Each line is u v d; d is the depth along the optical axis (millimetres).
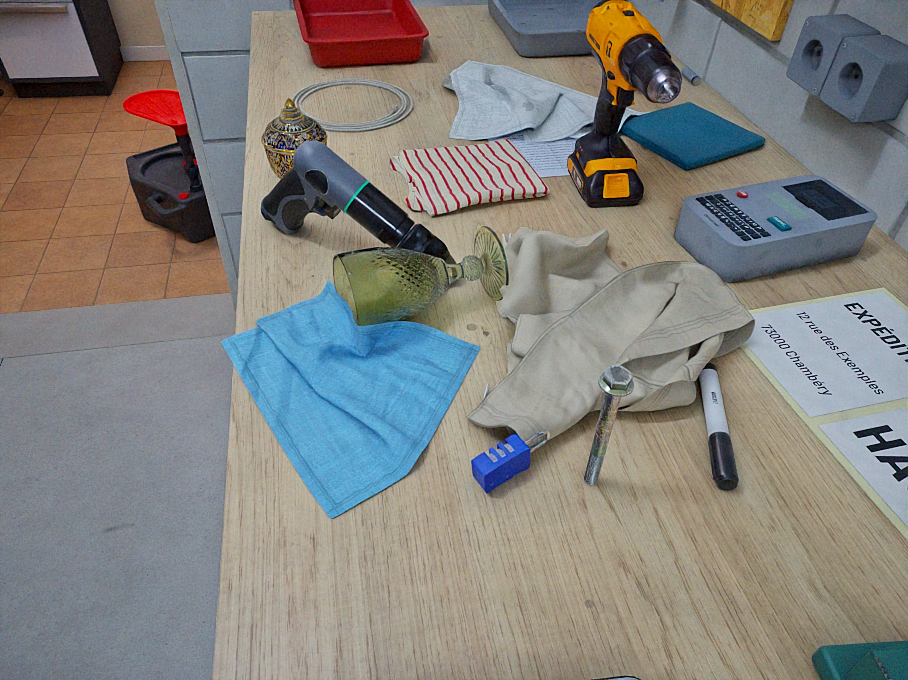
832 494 560
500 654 456
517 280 685
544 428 570
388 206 719
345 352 658
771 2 993
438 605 480
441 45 1297
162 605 1400
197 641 1349
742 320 674
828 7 912
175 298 2122
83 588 1424
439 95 1128
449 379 642
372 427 579
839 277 781
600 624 473
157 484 1614
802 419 619
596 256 792
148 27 3418
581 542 520
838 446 595
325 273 760
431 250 724
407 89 1142
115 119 3013
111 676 1299
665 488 559
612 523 533
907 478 572
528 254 701
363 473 558
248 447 577
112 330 2006
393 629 466
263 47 1259
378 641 460
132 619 1378
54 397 1808
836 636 474
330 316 703
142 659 1322
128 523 1537
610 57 787
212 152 1635
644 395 607
